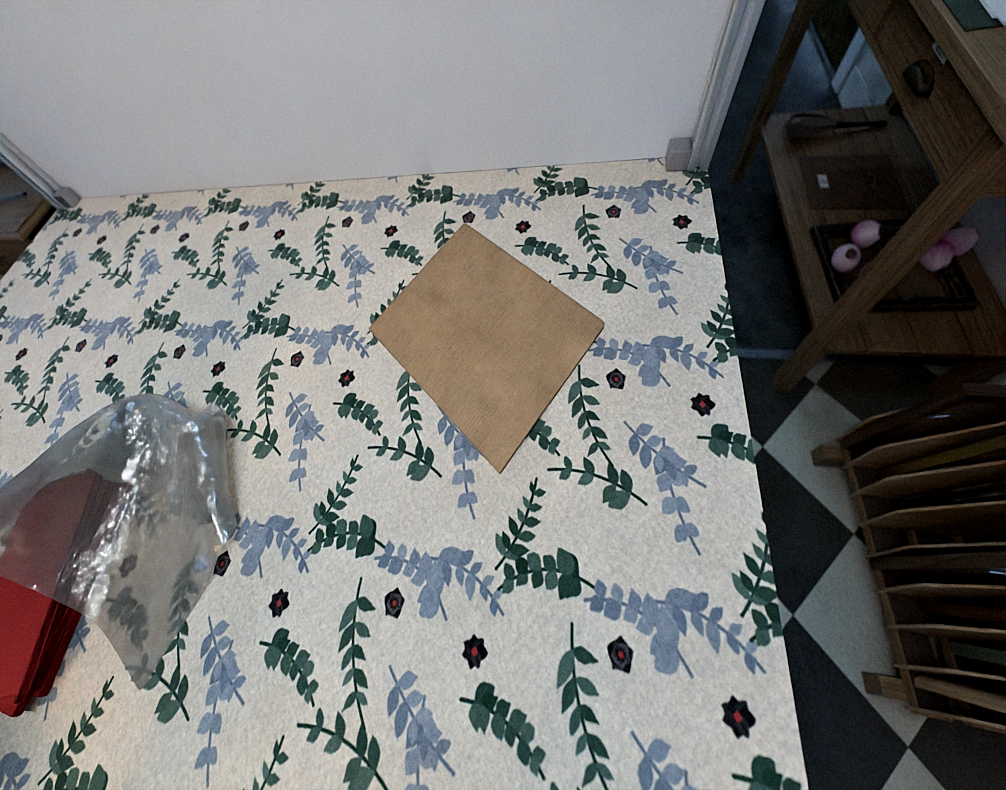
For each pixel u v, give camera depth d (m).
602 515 0.375
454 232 0.580
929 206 0.774
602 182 0.565
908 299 1.091
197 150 0.697
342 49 0.524
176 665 0.392
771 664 0.305
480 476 0.414
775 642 0.310
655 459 0.387
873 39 0.944
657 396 0.414
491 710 0.327
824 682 0.976
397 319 0.523
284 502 0.446
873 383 1.252
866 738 0.921
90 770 0.367
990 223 1.145
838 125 1.405
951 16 0.730
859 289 0.948
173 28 0.541
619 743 0.303
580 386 0.436
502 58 0.499
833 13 1.888
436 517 0.405
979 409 0.820
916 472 0.970
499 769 0.310
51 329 0.672
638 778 0.292
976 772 0.867
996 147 0.657
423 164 0.639
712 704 0.302
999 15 0.693
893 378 1.246
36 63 0.619
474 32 0.482
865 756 0.909
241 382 0.536
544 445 0.415
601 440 0.406
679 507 0.365
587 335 0.457
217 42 0.545
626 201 0.540
